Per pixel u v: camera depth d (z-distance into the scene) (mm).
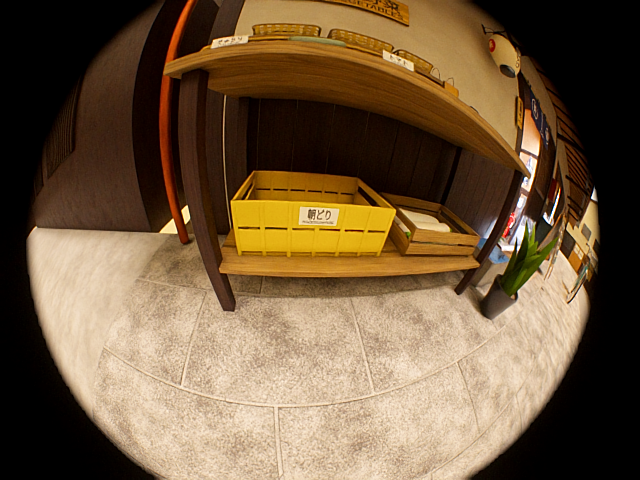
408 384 376
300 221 447
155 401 202
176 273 637
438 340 501
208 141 631
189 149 256
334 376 412
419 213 756
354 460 179
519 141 589
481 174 805
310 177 684
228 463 129
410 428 241
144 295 494
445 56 382
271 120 625
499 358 345
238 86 343
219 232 909
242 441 207
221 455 146
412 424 251
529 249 356
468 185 854
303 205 424
